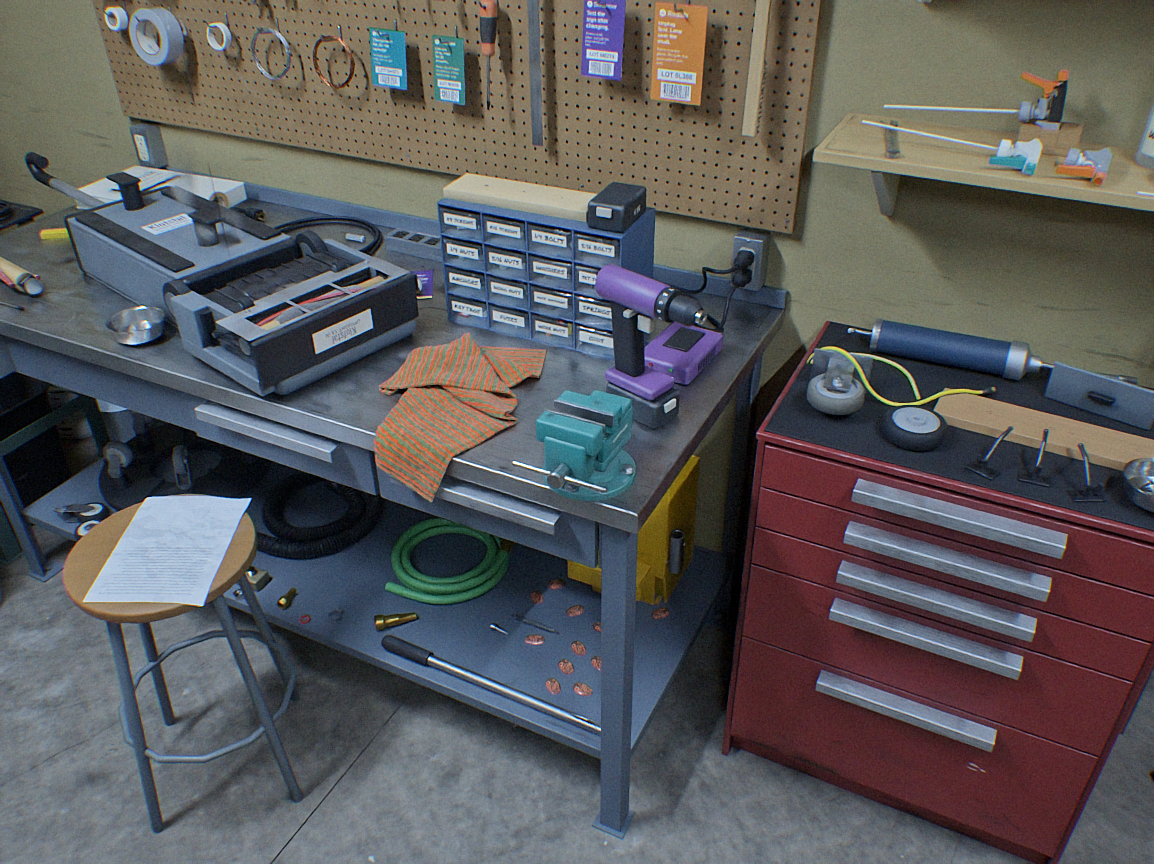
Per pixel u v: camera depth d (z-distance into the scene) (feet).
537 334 6.365
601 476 5.004
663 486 5.133
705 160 6.311
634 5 5.999
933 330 5.941
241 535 6.064
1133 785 6.889
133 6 7.845
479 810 6.771
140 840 6.606
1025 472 5.086
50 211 9.868
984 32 5.291
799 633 6.080
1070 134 5.082
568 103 6.543
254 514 8.417
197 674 7.803
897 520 5.319
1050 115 5.134
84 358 6.399
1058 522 4.897
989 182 4.955
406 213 7.776
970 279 6.015
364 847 6.549
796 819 6.692
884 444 5.322
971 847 6.509
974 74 5.418
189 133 8.411
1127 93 5.137
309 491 8.675
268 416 5.819
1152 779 6.928
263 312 5.867
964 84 5.467
